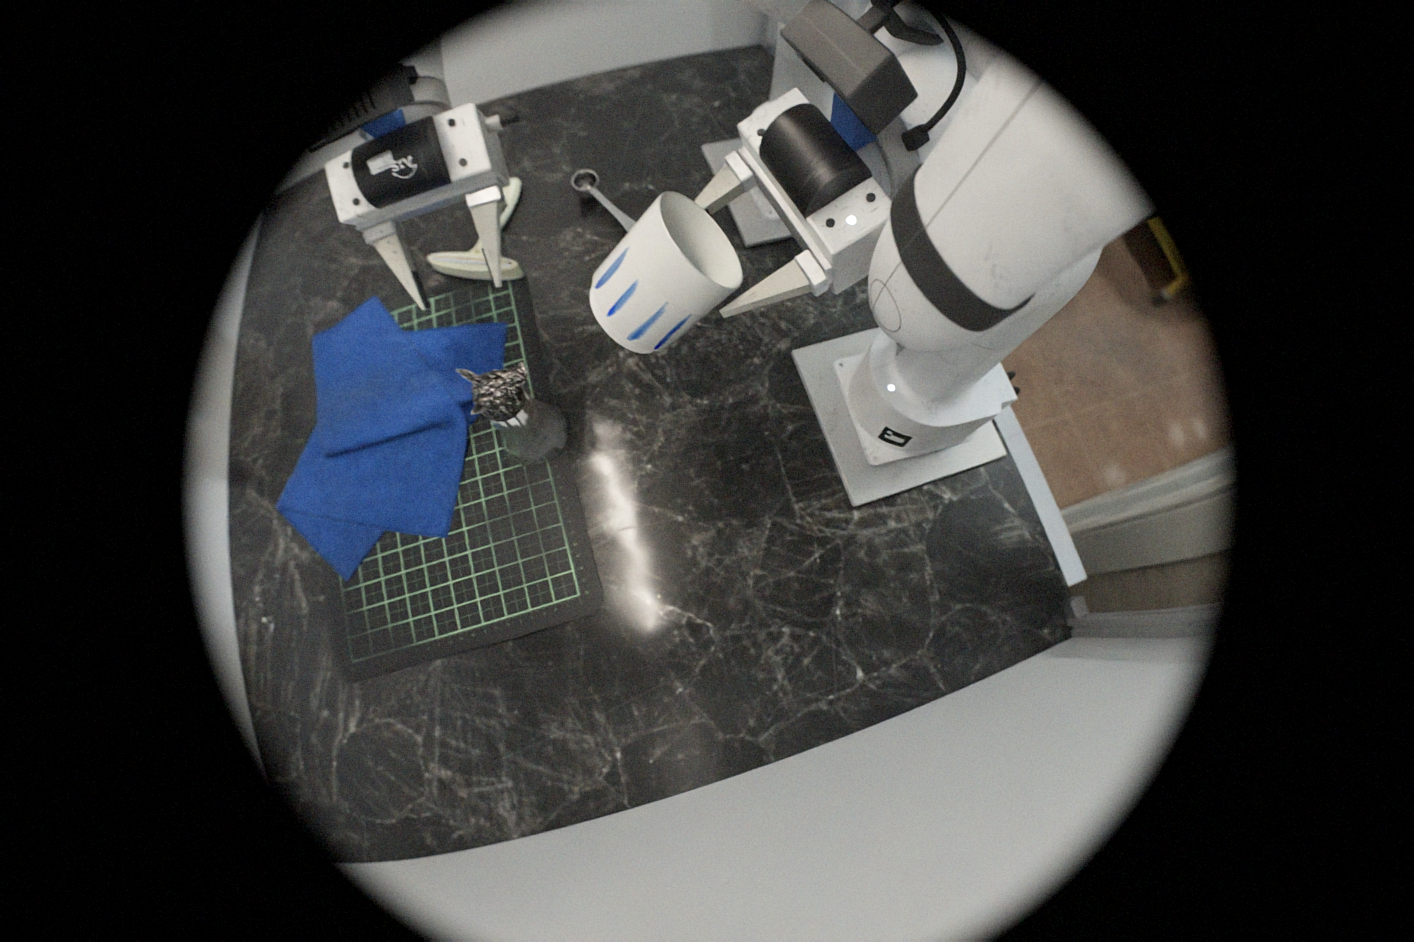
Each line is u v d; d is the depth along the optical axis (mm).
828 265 302
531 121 633
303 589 455
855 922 179
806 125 265
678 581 464
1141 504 669
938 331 232
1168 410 1450
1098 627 416
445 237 574
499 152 343
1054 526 485
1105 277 1592
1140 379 1478
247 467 490
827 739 427
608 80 659
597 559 469
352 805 400
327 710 424
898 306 241
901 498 488
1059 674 372
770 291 318
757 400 516
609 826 380
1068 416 1433
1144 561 559
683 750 424
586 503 484
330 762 410
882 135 268
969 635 452
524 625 449
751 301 322
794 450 501
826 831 269
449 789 410
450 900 289
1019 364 1478
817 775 360
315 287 556
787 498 487
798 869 238
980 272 182
